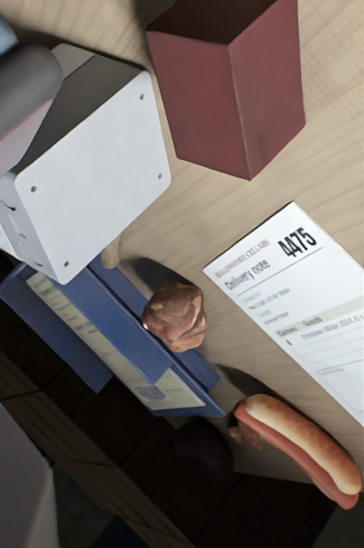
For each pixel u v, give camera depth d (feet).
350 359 1.591
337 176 1.198
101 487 6.845
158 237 1.807
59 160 1.248
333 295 1.451
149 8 1.219
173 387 2.259
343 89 1.059
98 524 12.503
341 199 1.232
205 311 1.938
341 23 0.982
